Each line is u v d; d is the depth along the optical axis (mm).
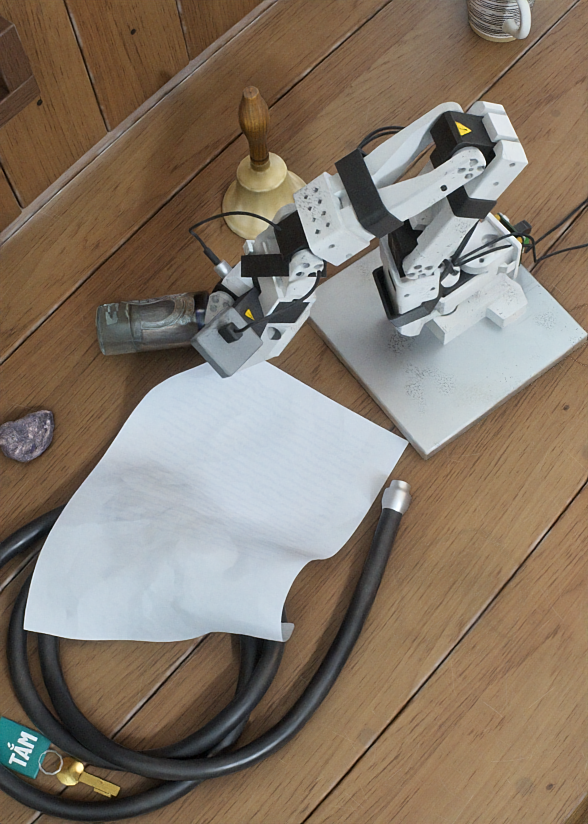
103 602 833
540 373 914
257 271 799
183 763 784
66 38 925
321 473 902
